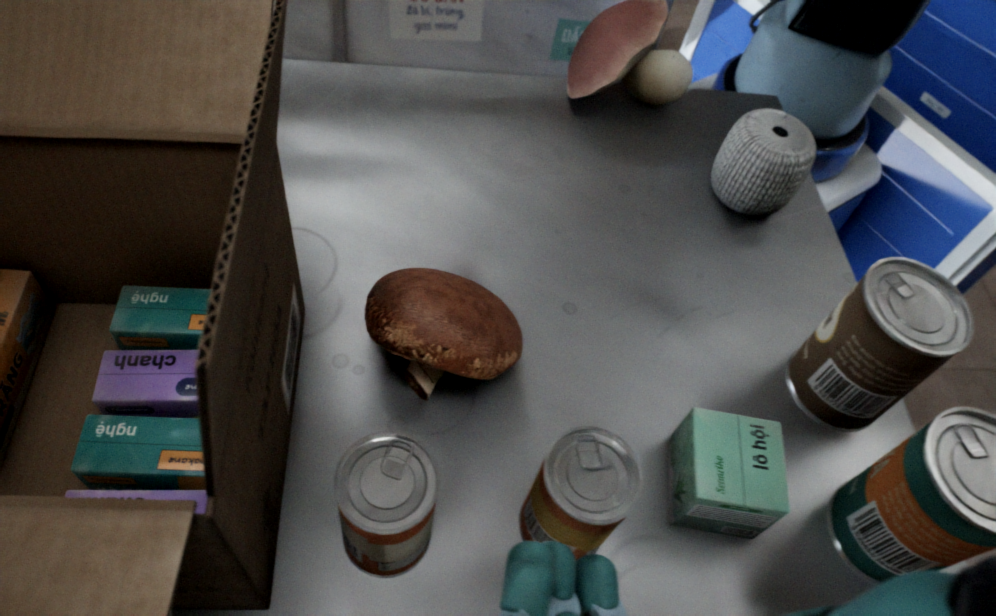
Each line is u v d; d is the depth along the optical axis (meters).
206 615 0.392
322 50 1.635
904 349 0.423
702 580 0.435
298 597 0.403
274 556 0.407
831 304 0.575
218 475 0.269
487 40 1.632
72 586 0.232
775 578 0.441
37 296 0.455
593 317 0.539
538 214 0.594
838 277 0.593
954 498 0.368
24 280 0.440
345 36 1.607
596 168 0.633
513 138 0.643
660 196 0.622
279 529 0.424
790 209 0.633
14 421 0.431
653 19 0.611
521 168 0.622
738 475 0.421
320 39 1.610
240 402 0.308
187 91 0.370
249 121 0.244
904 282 0.449
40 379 0.454
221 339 0.214
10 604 0.225
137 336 0.417
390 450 0.370
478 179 0.609
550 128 0.657
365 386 0.484
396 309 0.428
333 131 0.621
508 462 0.464
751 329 0.550
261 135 0.263
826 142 0.820
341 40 1.605
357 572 0.415
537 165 0.627
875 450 0.502
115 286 0.475
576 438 0.384
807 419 0.510
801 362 0.510
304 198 0.573
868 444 0.504
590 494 0.369
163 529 0.253
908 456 0.395
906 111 0.880
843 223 0.940
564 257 0.570
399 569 0.407
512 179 0.613
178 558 0.245
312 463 0.449
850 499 0.446
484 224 0.580
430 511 0.354
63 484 0.418
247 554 0.331
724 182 0.603
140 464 0.369
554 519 0.378
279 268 0.393
